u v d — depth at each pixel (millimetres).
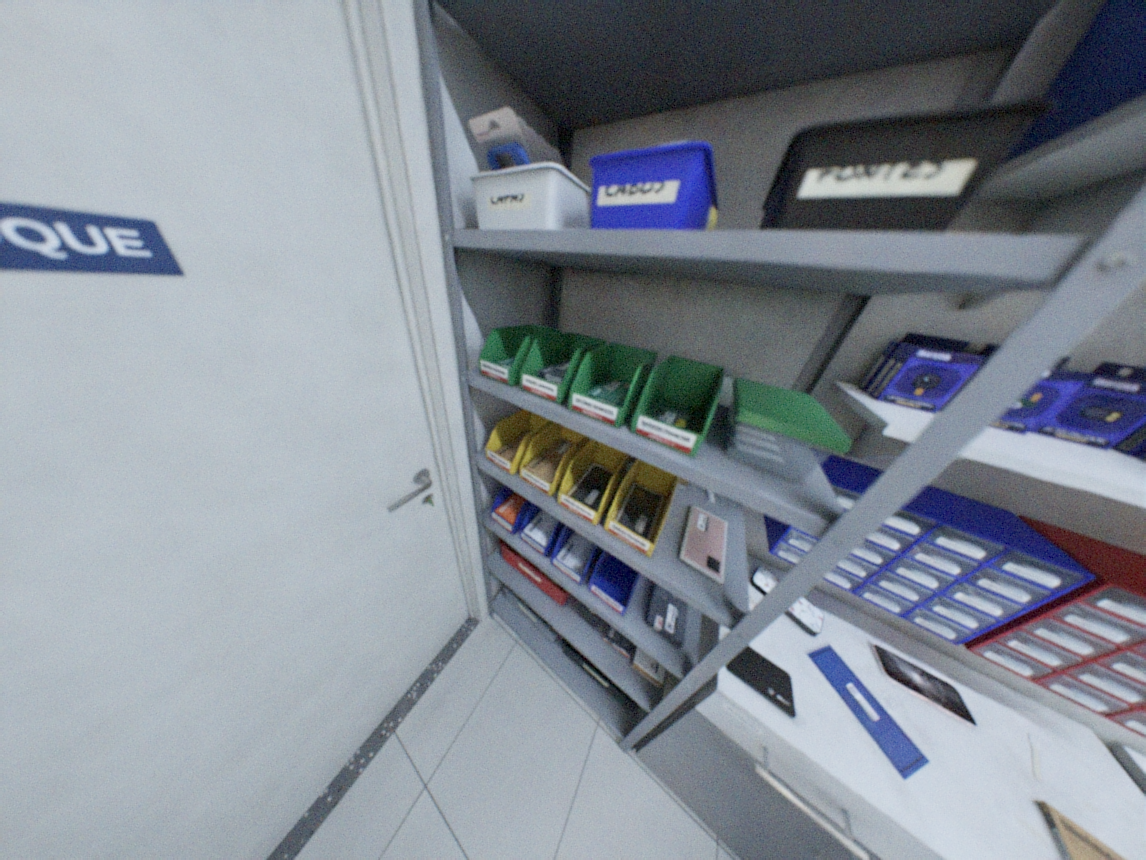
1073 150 243
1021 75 316
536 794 812
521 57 425
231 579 431
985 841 369
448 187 448
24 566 274
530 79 471
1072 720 499
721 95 455
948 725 479
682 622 621
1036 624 409
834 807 439
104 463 297
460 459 716
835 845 472
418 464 685
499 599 1201
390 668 856
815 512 306
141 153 258
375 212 436
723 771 592
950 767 432
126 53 236
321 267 402
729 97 457
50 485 273
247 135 307
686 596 460
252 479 414
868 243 204
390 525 671
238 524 416
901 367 401
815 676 528
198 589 400
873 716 481
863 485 476
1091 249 152
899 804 393
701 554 516
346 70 356
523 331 679
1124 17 246
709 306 602
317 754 708
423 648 982
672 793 838
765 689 494
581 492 630
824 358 520
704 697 538
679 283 620
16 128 210
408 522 720
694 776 679
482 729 919
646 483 685
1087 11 281
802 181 237
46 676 306
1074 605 397
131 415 302
